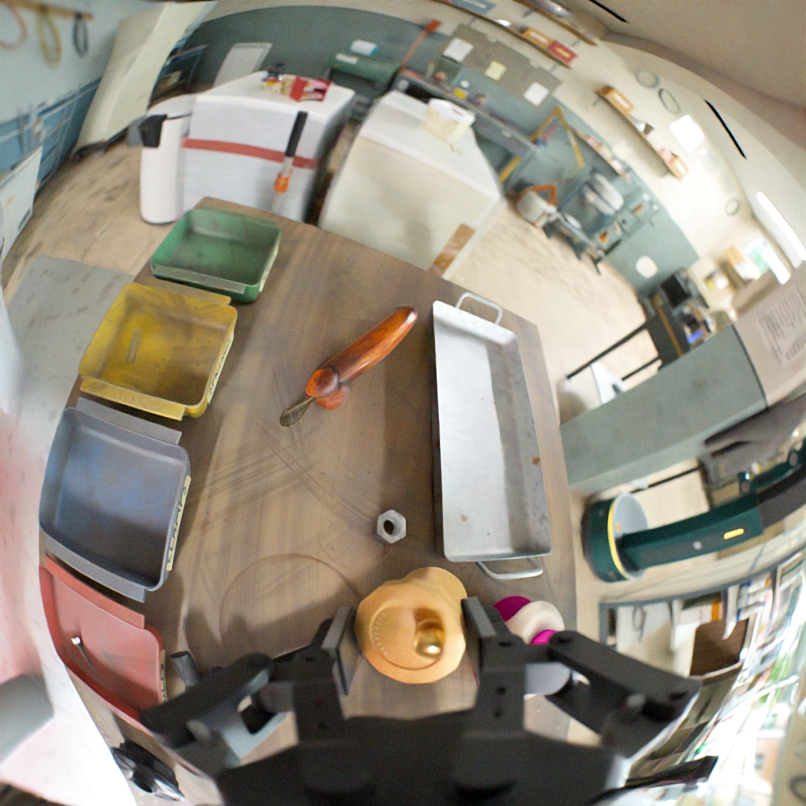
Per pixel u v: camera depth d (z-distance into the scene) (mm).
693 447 1131
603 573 1470
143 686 134
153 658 159
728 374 908
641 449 1256
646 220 3336
